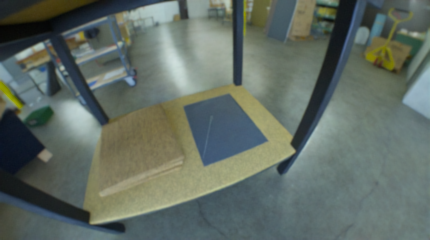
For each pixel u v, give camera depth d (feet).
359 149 2.513
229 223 1.828
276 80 4.981
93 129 3.481
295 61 6.534
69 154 2.759
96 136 3.262
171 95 4.533
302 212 1.817
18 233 1.169
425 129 2.557
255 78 5.124
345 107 3.674
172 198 1.411
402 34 7.078
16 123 1.879
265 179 2.337
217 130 2.164
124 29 11.486
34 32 0.849
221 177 1.598
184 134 2.133
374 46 7.901
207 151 1.886
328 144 2.743
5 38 0.553
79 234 1.471
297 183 2.204
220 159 1.784
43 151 2.485
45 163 2.472
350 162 2.322
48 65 5.380
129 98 4.618
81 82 1.747
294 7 8.126
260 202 2.040
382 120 3.105
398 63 5.938
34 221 1.411
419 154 2.023
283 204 1.966
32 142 2.238
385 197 1.617
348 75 5.477
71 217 0.895
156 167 1.513
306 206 1.877
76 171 2.406
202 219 1.888
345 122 3.197
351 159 2.369
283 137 1.985
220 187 1.514
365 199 1.710
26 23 0.740
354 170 2.173
